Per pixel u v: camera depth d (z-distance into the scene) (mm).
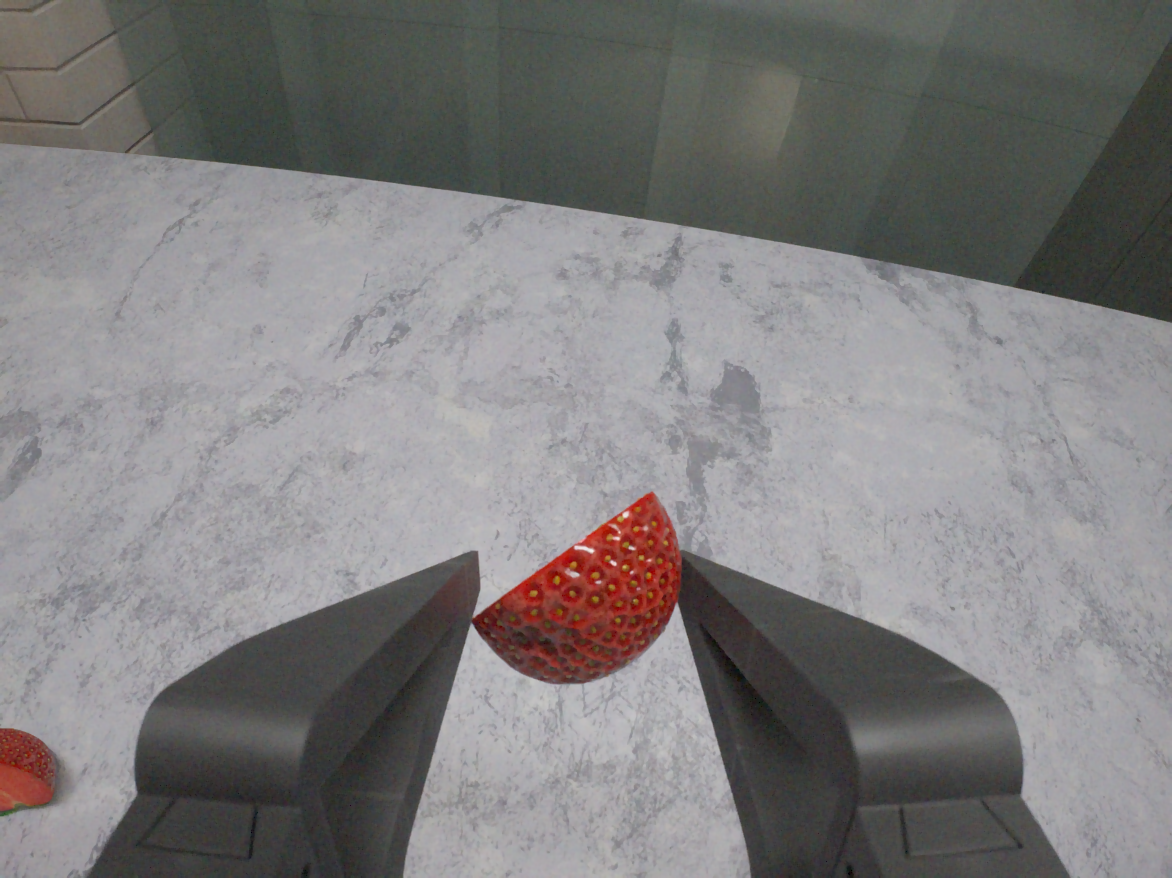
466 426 400
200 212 521
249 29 927
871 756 65
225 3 899
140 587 319
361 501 361
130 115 881
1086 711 310
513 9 861
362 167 1088
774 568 353
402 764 102
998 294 529
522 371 432
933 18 780
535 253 512
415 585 115
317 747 69
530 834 265
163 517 345
